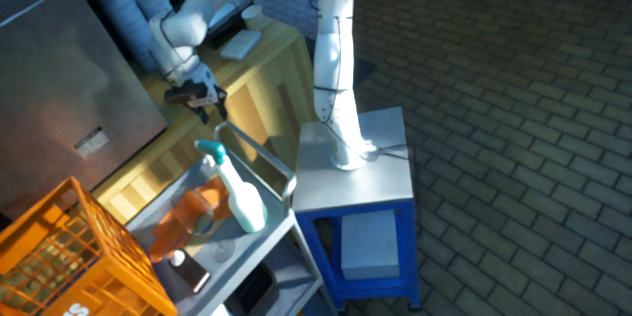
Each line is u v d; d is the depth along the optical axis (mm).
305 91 1475
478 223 1733
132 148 1085
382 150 1122
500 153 1939
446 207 1832
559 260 1534
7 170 885
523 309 1459
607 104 1940
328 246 1884
